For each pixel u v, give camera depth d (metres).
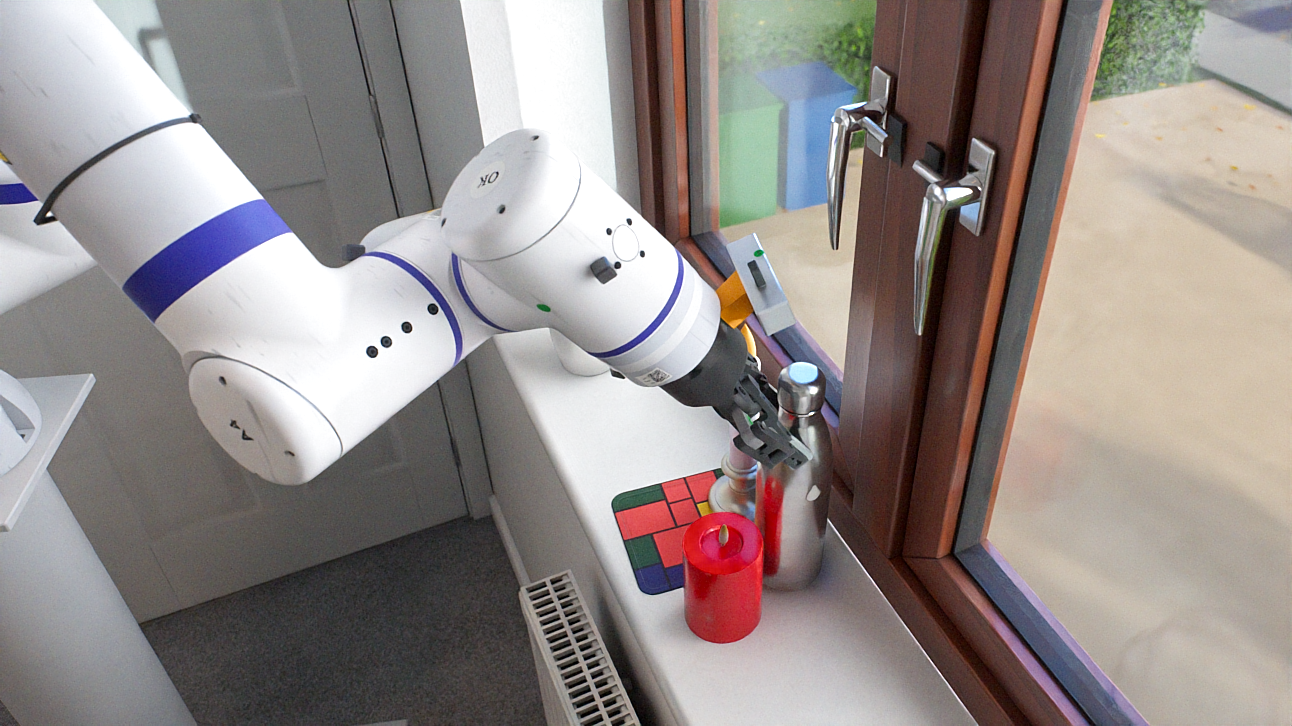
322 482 2.077
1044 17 0.600
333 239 1.797
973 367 0.766
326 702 1.938
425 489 2.207
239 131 1.612
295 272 0.629
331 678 1.978
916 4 0.685
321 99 1.645
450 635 2.068
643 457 1.133
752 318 1.171
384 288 0.668
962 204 0.682
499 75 1.169
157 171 0.591
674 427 1.174
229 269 0.604
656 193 1.304
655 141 1.260
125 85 0.594
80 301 1.643
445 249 0.700
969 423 0.805
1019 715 0.844
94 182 0.580
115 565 1.941
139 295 0.604
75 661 1.201
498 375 1.668
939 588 0.912
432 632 2.072
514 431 1.678
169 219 0.592
